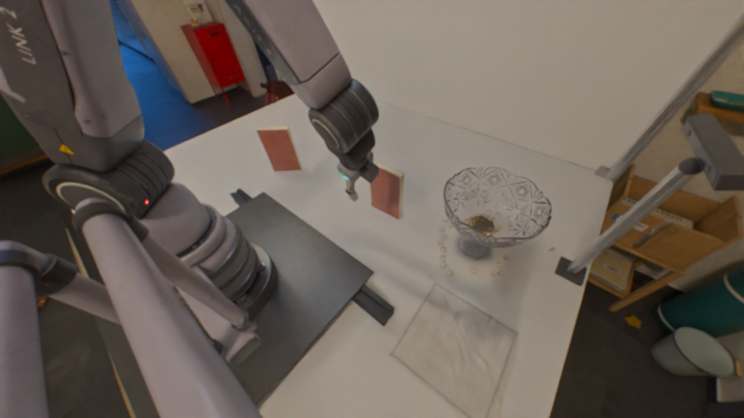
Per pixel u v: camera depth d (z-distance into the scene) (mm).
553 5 718
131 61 4909
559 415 1104
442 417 453
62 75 209
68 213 850
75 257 1774
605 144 834
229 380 72
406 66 1125
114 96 252
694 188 1126
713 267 1249
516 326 552
